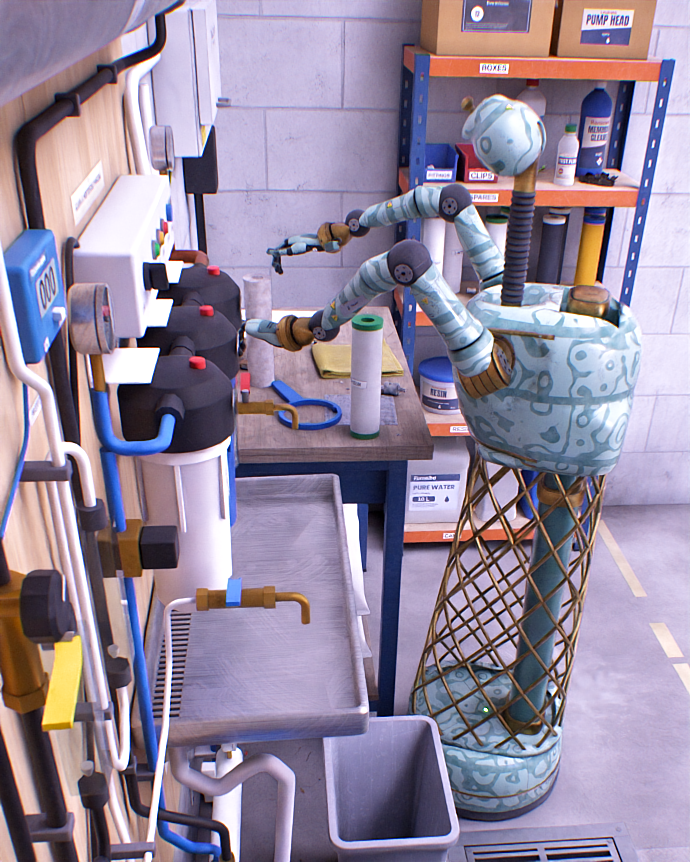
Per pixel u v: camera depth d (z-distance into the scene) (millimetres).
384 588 2124
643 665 2682
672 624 2851
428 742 1899
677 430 3305
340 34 2514
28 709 608
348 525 2495
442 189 1816
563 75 2350
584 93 2655
